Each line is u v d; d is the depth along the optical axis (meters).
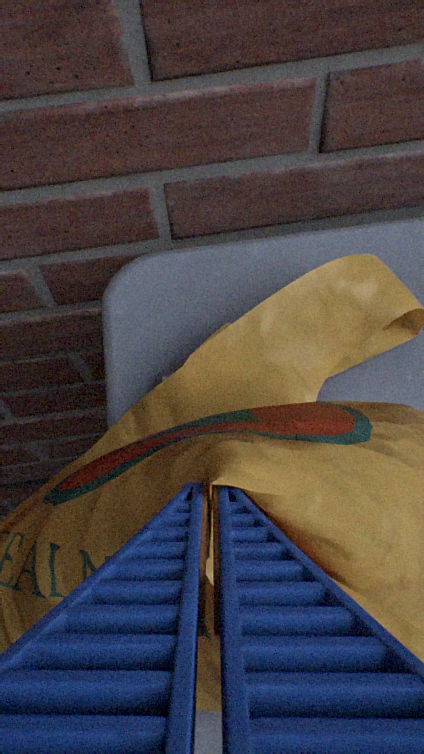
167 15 0.346
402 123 0.434
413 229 0.435
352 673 0.075
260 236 0.528
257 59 0.377
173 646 0.081
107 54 0.362
